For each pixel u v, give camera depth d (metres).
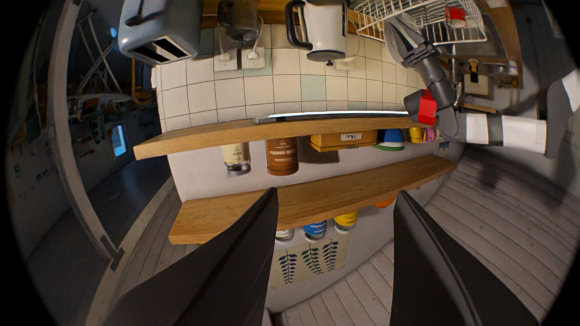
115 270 0.596
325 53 0.393
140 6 0.124
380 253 1.108
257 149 0.610
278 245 0.787
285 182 0.686
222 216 0.494
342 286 1.051
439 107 0.263
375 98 0.683
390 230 1.079
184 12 0.202
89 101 0.643
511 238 0.410
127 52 0.180
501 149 0.816
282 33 0.492
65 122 0.334
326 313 0.914
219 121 0.530
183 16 0.204
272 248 0.064
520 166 0.593
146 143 0.303
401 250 0.050
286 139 0.462
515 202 0.516
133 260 0.853
